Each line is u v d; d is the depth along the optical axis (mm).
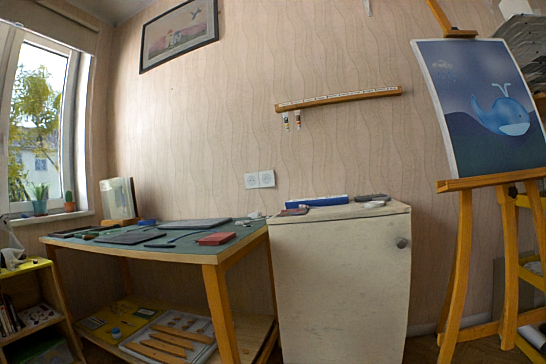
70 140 1444
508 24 541
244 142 1237
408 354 838
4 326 536
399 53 964
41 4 885
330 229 724
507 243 437
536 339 454
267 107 1191
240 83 1235
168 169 1405
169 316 1177
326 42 1079
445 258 927
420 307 964
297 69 1134
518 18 487
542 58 483
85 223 1367
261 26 1186
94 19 1383
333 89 1082
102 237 896
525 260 641
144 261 1512
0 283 702
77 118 1446
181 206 1380
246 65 1221
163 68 1413
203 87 1311
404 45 952
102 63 1536
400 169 998
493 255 832
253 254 1241
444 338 474
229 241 681
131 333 950
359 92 1002
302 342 760
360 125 1050
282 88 1163
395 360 649
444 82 541
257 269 1237
